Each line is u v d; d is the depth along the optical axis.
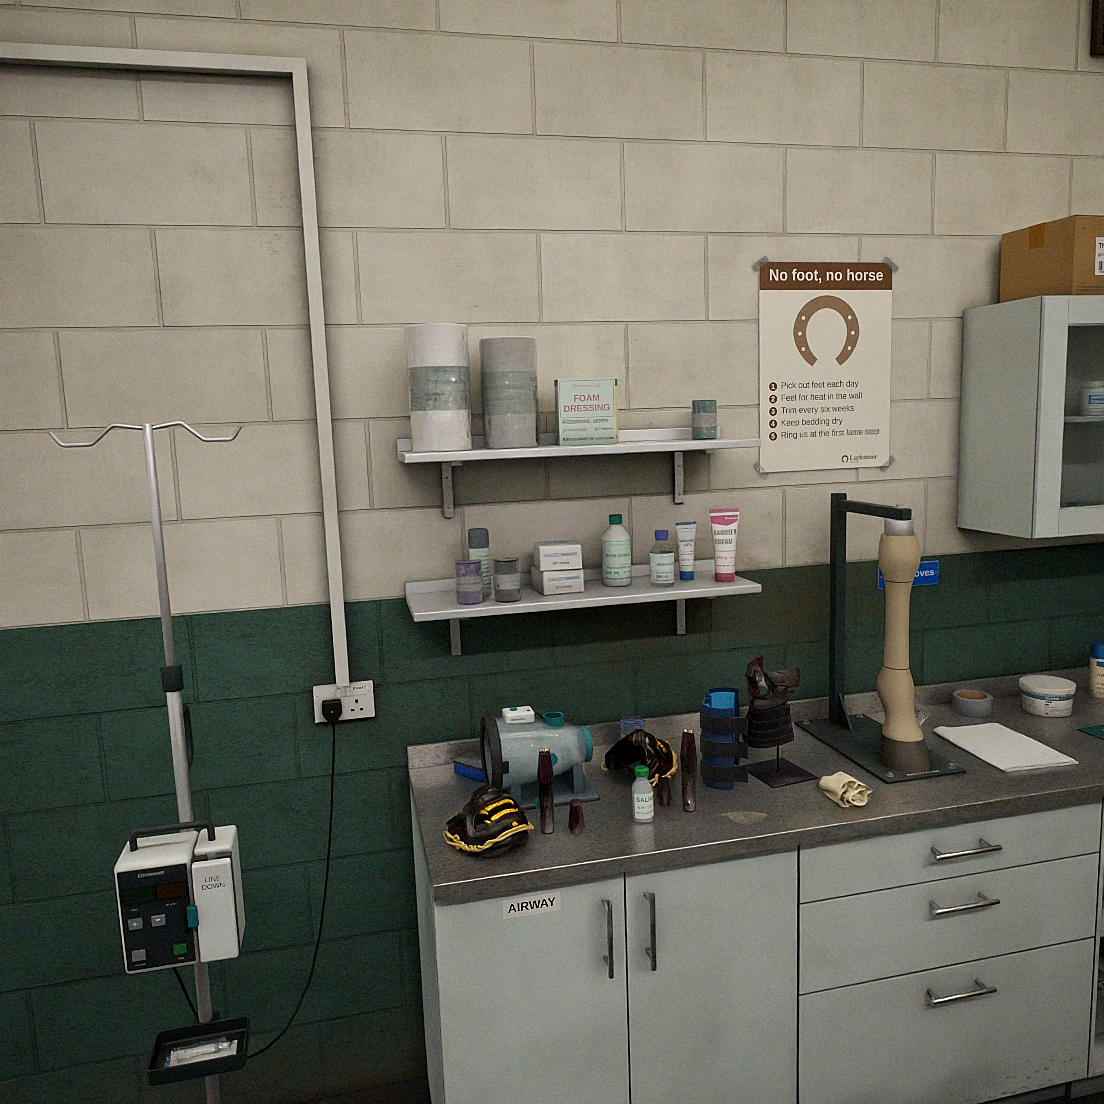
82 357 2.004
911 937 2.027
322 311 2.075
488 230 2.173
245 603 2.155
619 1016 1.878
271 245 2.064
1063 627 2.723
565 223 2.214
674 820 1.942
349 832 2.289
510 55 2.132
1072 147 2.516
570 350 2.259
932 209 2.441
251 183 2.038
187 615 2.128
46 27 1.905
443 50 2.096
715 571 2.251
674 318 2.311
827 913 1.965
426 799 2.098
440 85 2.105
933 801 1.989
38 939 2.145
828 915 1.967
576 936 1.830
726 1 2.235
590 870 1.776
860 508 2.285
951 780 2.097
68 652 2.077
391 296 2.141
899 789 2.058
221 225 2.034
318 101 2.048
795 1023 1.984
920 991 2.052
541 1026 1.839
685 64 2.232
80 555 2.056
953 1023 2.087
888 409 2.485
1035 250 2.346
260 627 2.170
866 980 2.013
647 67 2.211
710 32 2.236
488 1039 1.815
